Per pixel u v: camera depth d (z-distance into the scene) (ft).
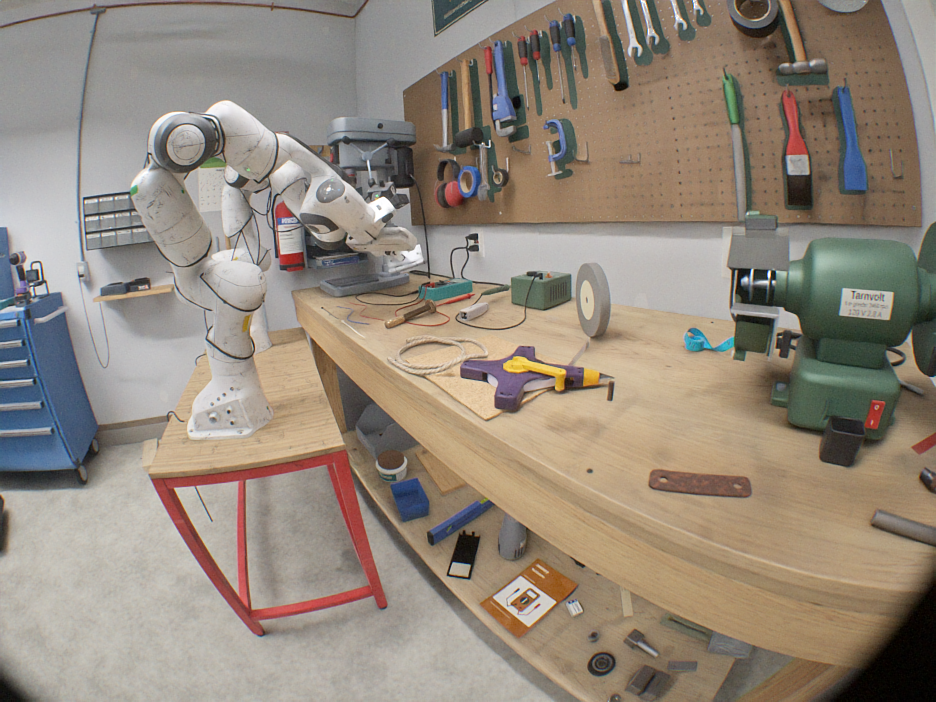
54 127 3.604
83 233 4.149
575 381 1.464
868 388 0.465
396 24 5.374
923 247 0.398
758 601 0.305
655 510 0.678
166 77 4.807
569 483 0.913
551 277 2.899
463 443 1.414
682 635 1.012
